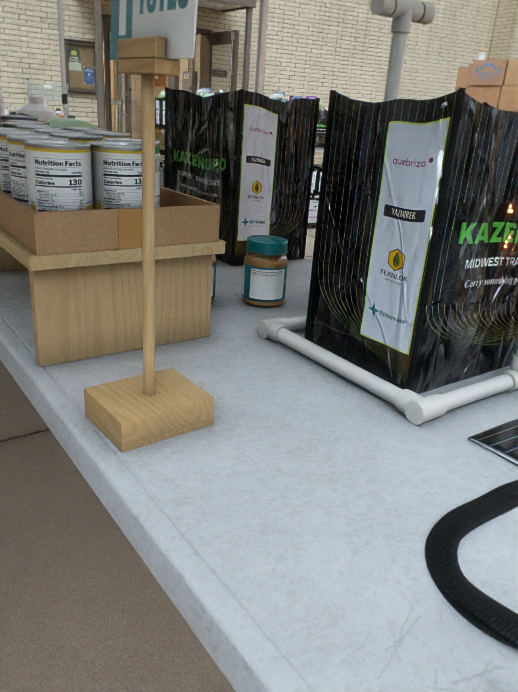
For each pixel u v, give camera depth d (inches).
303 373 31.59
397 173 27.78
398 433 26.28
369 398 29.33
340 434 25.87
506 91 302.42
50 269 27.97
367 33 438.28
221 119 49.25
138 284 31.73
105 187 29.16
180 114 54.53
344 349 32.87
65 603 53.11
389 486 22.48
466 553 19.28
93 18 346.32
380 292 29.93
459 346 30.82
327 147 31.29
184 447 24.08
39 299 28.94
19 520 62.94
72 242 28.18
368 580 17.88
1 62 327.43
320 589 17.42
